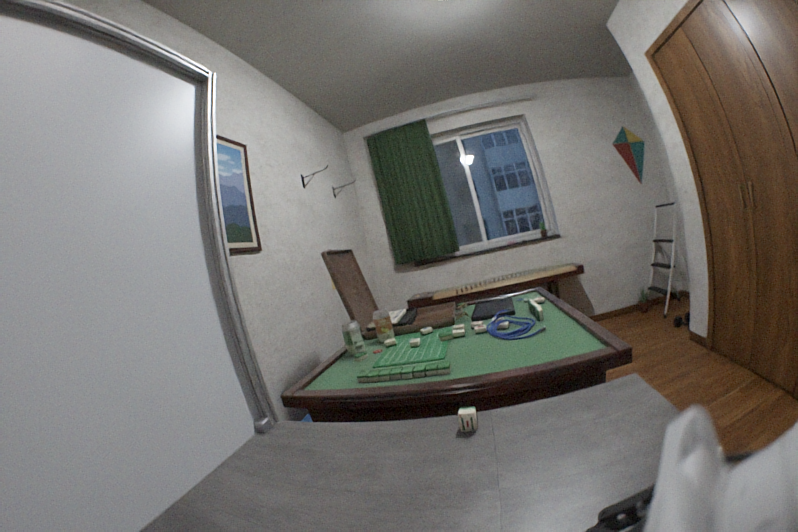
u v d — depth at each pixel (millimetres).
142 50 304
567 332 678
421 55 1727
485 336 851
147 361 345
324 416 693
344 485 351
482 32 1477
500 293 2648
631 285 2255
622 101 1984
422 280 2835
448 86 2252
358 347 957
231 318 560
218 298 546
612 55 1567
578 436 319
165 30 680
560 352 580
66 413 172
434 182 2577
